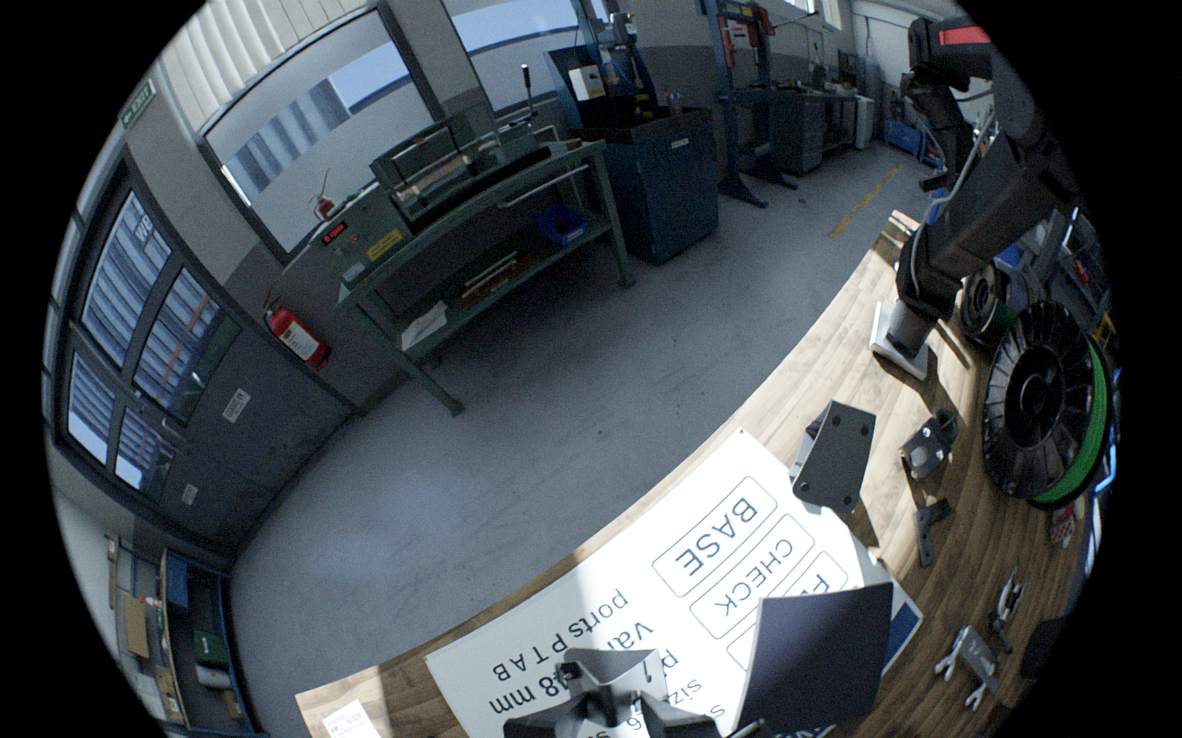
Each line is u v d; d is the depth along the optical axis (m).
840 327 0.314
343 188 1.062
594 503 1.144
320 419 1.715
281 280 1.029
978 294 0.188
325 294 1.242
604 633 0.223
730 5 0.737
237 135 0.461
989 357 0.190
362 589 1.145
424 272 1.541
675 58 1.293
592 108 1.339
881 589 0.146
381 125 0.965
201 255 0.612
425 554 1.190
